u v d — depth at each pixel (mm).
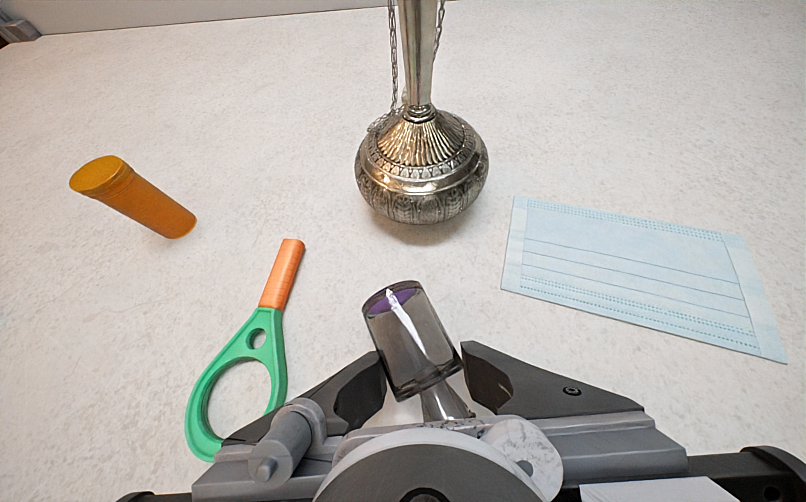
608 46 335
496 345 167
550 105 284
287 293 189
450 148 171
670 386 149
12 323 202
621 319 167
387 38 394
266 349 167
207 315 193
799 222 193
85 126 337
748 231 193
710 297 169
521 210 215
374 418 153
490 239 206
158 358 180
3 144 331
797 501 55
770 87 271
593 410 72
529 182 232
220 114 326
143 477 147
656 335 163
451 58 350
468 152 177
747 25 334
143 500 70
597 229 199
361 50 382
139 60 424
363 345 174
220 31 458
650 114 265
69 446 158
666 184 220
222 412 160
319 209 236
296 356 173
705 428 139
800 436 134
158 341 186
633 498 53
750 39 318
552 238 199
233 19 481
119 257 226
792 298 167
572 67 317
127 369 178
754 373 149
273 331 170
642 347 160
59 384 176
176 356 180
